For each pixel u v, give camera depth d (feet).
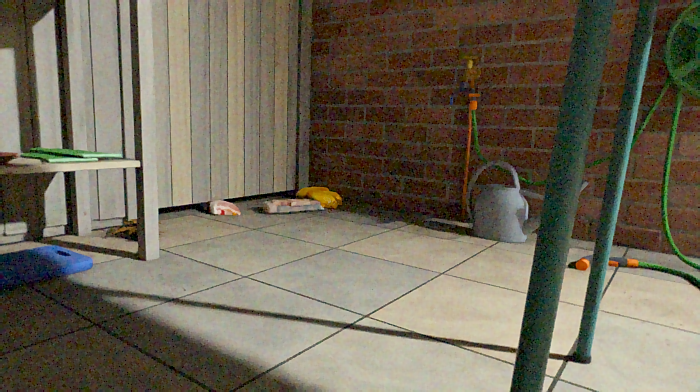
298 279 4.150
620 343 3.110
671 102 5.308
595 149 5.813
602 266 2.678
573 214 1.226
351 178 8.114
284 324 3.227
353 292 3.878
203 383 2.479
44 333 2.972
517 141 6.372
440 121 7.013
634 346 3.074
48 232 5.292
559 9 5.886
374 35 7.541
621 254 5.377
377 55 7.538
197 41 6.483
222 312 3.391
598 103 5.742
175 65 6.255
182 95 6.395
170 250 4.914
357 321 3.321
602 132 5.751
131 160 4.360
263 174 7.803
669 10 5.233
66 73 5.093
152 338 2.958
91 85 5.426
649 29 2.373
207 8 6.548
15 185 4.927
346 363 2.733
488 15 6.421
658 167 5.444
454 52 6.763
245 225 6.187
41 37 4.957
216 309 3.441
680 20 4.698
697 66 4.653
